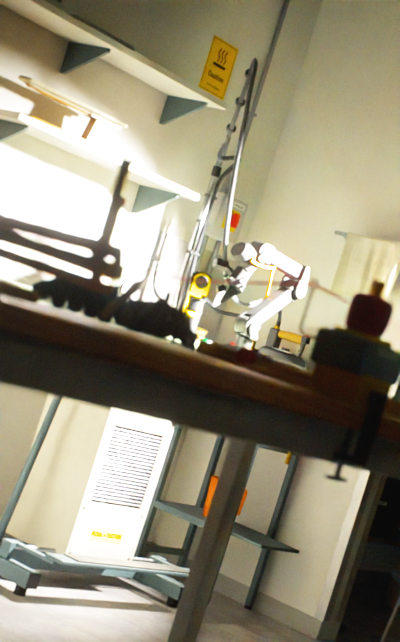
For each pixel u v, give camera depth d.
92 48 4.517
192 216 5.252
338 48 5.429
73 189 4.766
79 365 1.652
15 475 4.887
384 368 2.099
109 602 4.472
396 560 7.019
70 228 4.795
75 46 4.569
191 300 4.681
